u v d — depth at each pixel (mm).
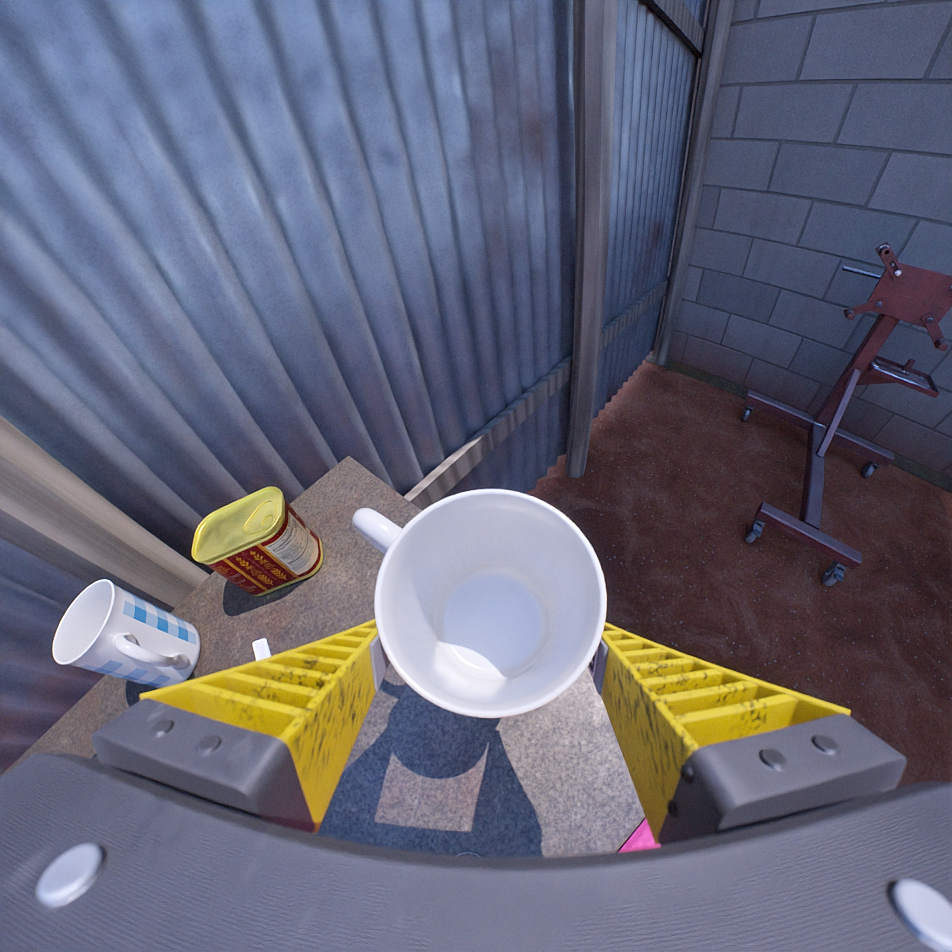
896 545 874
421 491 737
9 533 168
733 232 1147
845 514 1011
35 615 250
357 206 368
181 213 231
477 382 748
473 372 721
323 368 457
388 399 582
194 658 253
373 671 95
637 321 1408
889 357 963
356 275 434
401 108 331
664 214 1135
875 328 780
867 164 663
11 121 114
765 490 1165
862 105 573
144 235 224
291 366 431
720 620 896
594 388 1029
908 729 539
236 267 309
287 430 467
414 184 411
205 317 312
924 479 1008
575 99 463
